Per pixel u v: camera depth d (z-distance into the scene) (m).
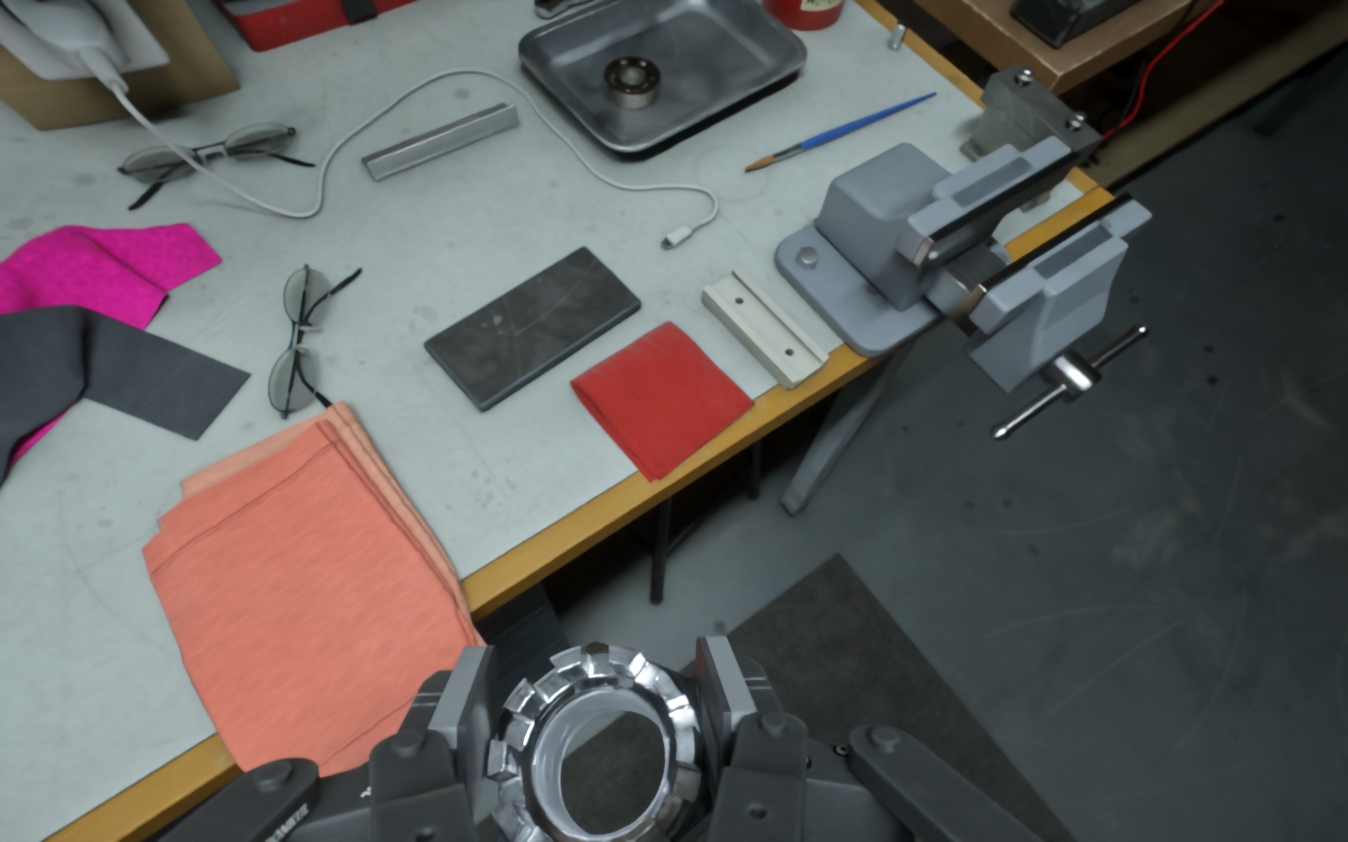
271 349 0.522
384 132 0.624
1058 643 1.383
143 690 0.418
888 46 0.728
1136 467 1.568
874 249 0.546
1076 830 1.243
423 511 0.476
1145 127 1.668
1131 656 1.383
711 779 0.148
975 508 1.495
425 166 0.611
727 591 1.375
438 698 0.145
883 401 1.595
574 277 0.557
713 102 0.633
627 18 0.697
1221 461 1.591
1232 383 1.686
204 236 0.561
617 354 0.525
